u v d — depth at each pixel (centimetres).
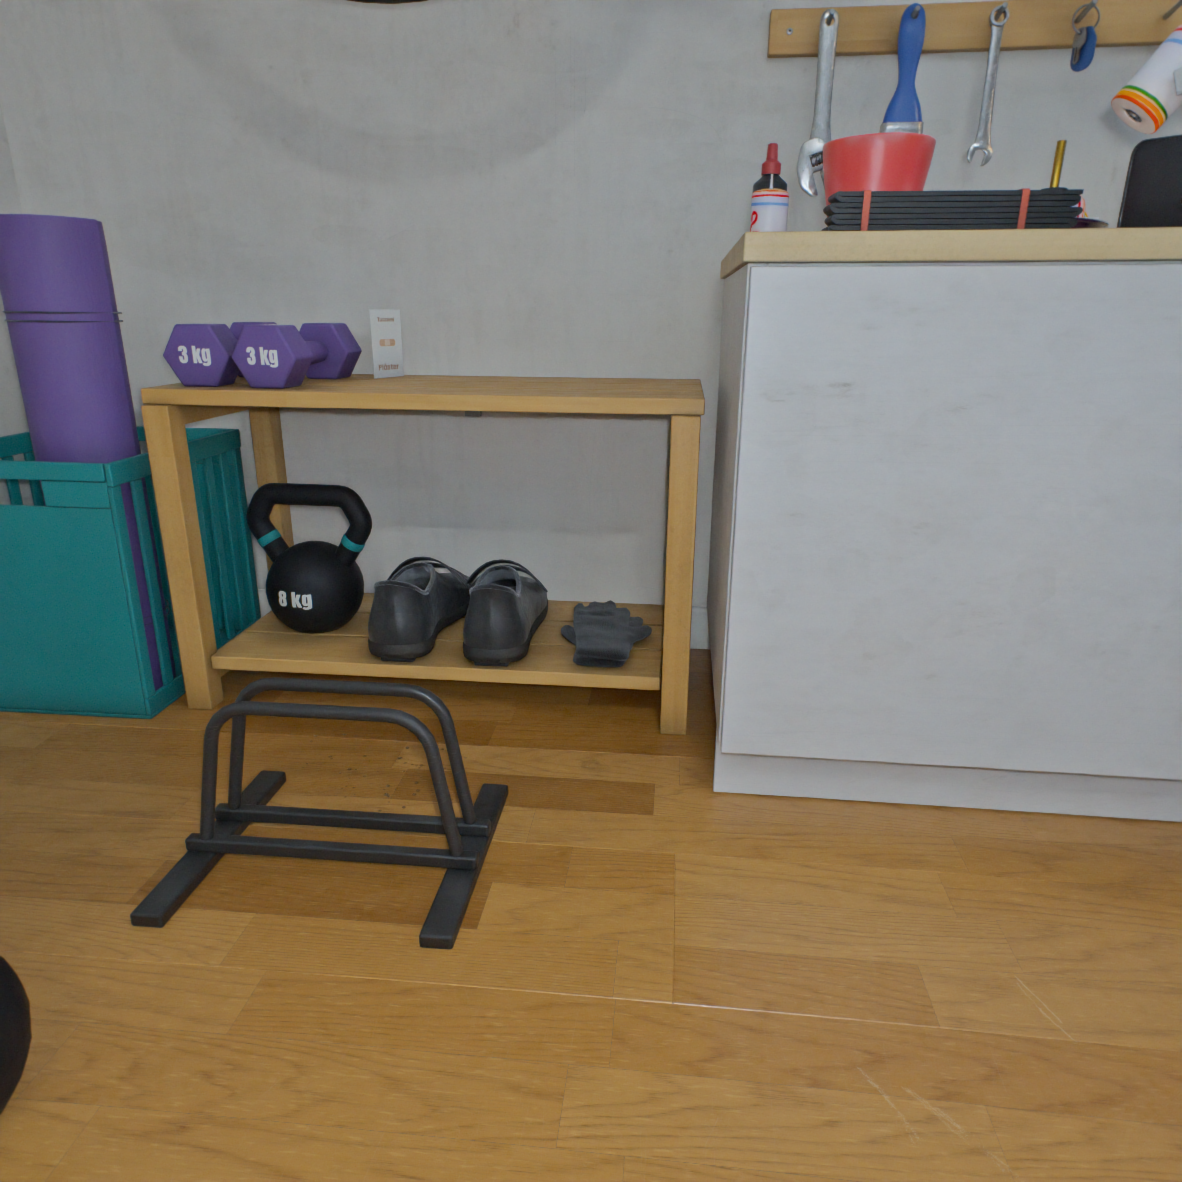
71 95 123.8
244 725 86.6
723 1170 55.5
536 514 135.9
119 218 128.4
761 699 87.6
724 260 108.9
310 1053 63.9
